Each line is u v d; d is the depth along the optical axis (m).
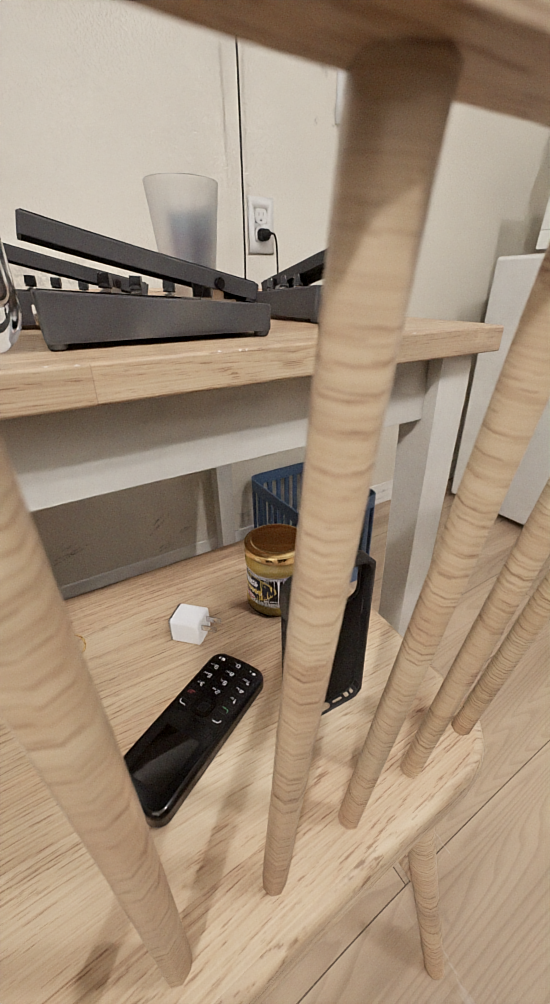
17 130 0.726
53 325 0.275
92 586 1.122
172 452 0.336
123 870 0.116
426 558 0.592
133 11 0.751
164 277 0.348
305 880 0.256
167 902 0.156
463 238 1.368
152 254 0.290
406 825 0.282
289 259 1.074
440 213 1.278
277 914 0.244
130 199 0.843
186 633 0.414
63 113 0.748
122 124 0.795
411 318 0.524
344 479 0.084
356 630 0.342
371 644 0.422
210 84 0.845
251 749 0.327
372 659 0.405
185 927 0.240
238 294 0.330
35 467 0.285
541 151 1.405
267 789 0.301
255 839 0.275
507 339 1.311
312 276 0.560
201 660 0.404
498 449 0.120
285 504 1.084
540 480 1.337
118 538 1.118
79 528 1.049
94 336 0.290
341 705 0.361
